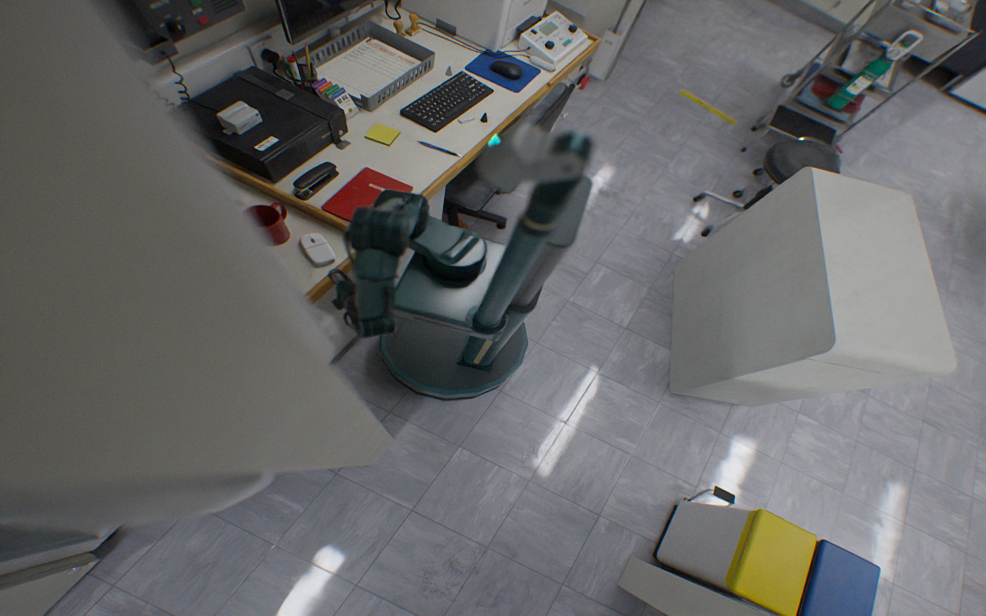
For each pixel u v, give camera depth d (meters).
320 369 0.359
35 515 0.306
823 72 2.545
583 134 0.458
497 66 1.553
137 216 0.126
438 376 1.577
